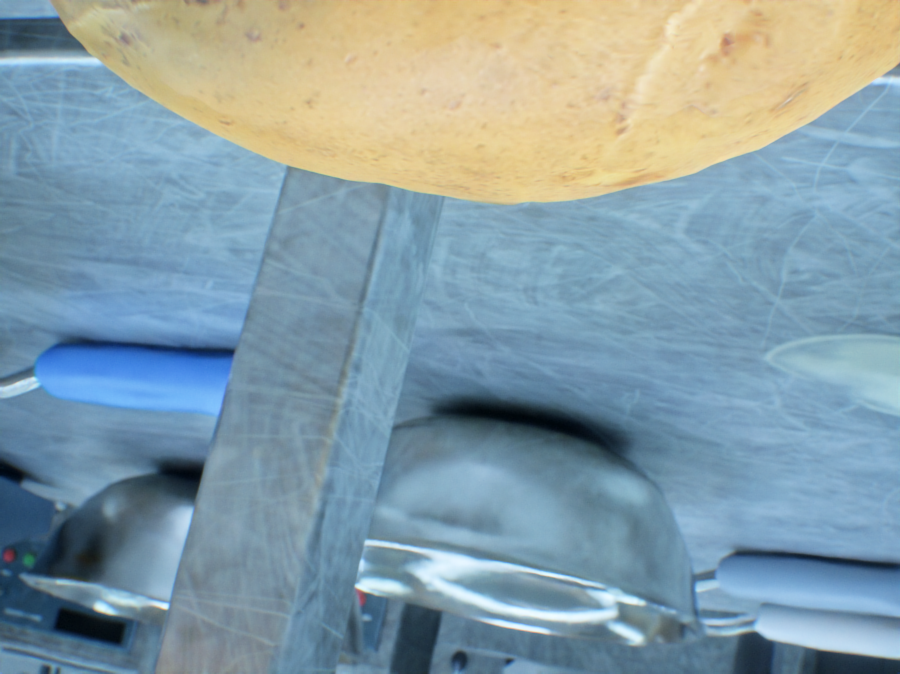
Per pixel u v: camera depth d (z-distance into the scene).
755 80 0.133
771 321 0.368
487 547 0.449
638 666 2.321
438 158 0.142
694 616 0.483
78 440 0.791
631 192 0.310
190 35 0.138
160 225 0.400
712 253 0.333
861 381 0.399
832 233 0.307
